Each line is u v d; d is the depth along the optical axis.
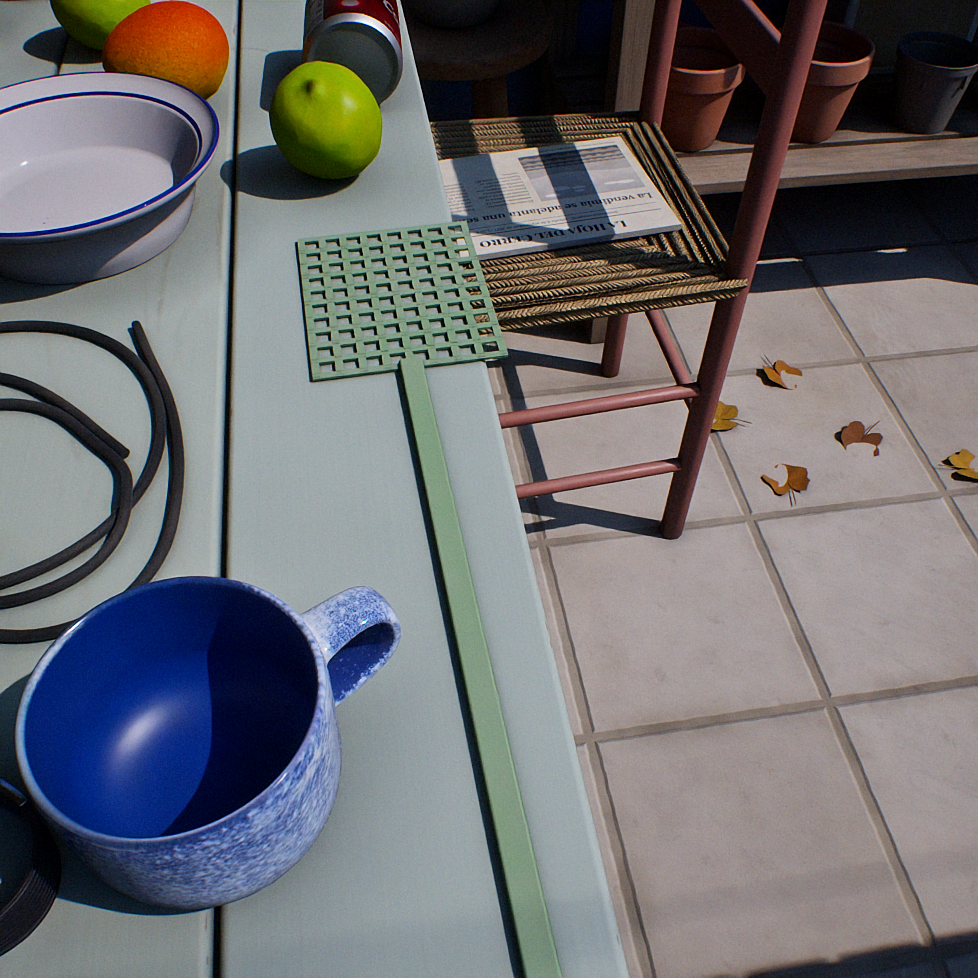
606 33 1.772
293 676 0.357
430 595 0.412
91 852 0.280
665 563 1.354
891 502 1.429
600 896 0.331
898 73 1.545
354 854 0.340
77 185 0.598
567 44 1.708
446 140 1.247
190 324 0.529
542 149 1.213
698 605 1.308
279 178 0.626
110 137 0.621
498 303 1.033
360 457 0.464
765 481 1.455
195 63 0.630
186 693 0.366
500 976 0.314
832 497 1.435
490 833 0.345
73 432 0.475
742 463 1.479
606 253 1.087
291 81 0.572
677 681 1.232
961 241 1.866
